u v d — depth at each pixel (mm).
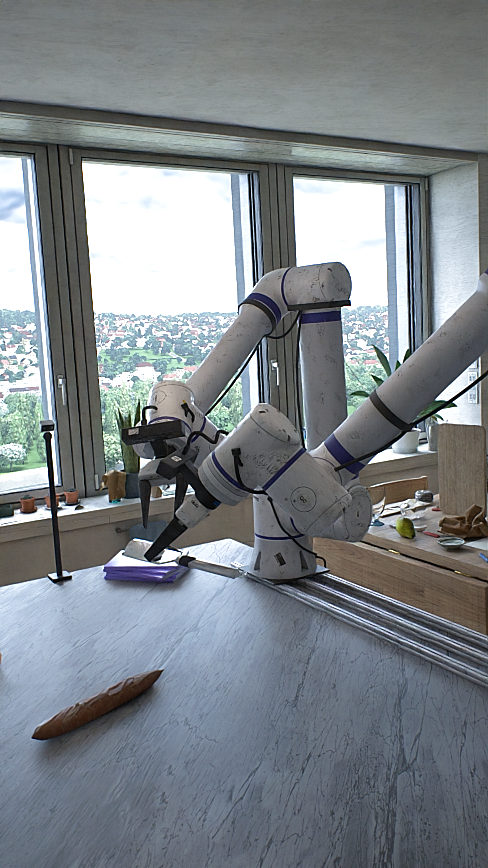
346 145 4262
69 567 3796
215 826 1113
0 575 3620
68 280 4010
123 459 4106
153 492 4040
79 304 4039
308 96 3466
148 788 1216
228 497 1295
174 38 2718
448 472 3087
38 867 1045
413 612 1864
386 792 1172
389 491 3590
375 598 1989
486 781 1187
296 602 2022
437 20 2682
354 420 1356
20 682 1627
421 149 4552
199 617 1950
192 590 2163
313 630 1826
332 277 1910
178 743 1347
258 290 2009
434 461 5028
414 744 1303
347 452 1353
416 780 1199
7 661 1740
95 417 4138
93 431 4138
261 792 1189
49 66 2925
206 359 1895
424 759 1256
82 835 1108
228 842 1076
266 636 1804
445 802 1140
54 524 2309
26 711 1495
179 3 2437
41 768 1290
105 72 3022
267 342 4683
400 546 2740
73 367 4050
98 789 1221
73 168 3965
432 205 5239
